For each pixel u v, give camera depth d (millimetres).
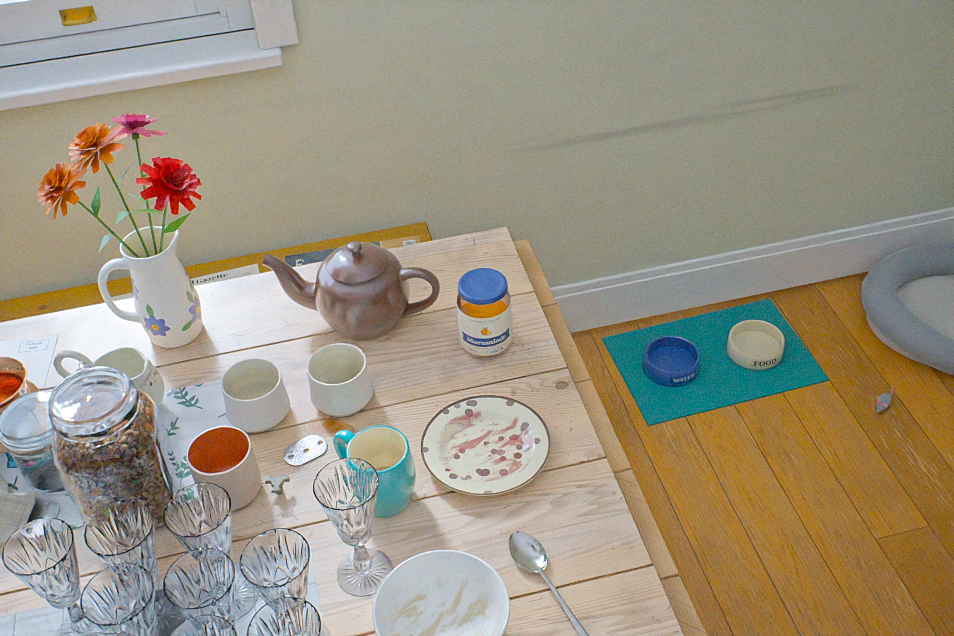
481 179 2287
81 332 1611
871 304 2510
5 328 1626
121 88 1921
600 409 1491
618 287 2573
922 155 2552
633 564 1263
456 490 1330
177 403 1491
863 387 2459
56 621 1245
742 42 2217
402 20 2002
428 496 1352
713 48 2210
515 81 2147
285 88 2036
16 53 1947
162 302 1512
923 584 2077
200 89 1996
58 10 1929
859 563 2118
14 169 2013
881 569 2105
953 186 2647
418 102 2126
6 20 1921
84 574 1292
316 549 1301
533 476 1342
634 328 2640
